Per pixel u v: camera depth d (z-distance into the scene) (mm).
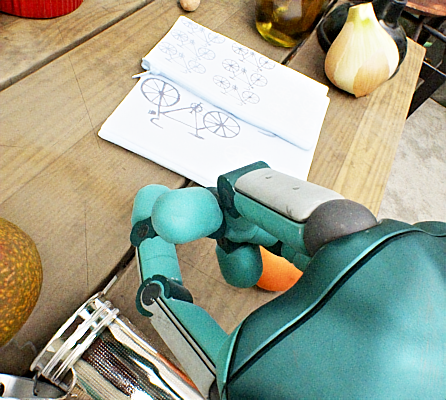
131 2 414
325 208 98
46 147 283
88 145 296
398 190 1609
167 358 195
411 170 1714
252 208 124
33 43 336
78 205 267
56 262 241
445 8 811
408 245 84
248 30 459
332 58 418
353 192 364
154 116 322
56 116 301
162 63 345
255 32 462
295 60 457
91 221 263
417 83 921
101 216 268
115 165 294
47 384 197
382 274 81
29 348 211
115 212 273
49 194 264
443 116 2069
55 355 174
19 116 290
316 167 367
